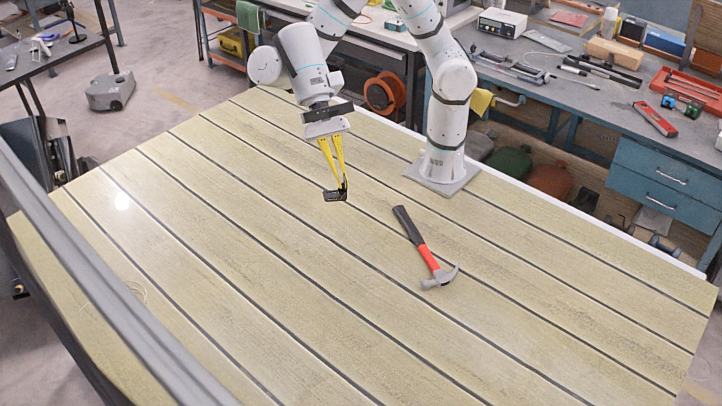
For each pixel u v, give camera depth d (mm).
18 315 2242
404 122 3007
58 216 334
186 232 1570
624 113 1948
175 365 256
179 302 1367
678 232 2372
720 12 2062
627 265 1458
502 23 2425
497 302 1368
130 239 1546
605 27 2498
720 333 2153
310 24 1269
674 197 1880
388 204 1666
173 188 1730
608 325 1301
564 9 2795
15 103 3780
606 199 2559
